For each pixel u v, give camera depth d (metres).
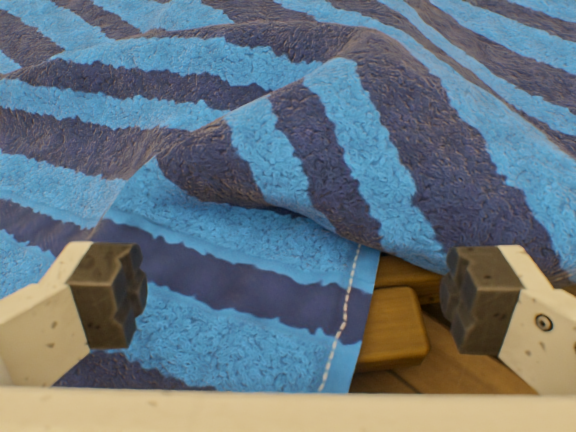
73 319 0.090
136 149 0.190
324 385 0.127
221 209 0.151
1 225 0.194
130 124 0.197
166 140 0.178
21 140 0.217
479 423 0.051
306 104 0.128
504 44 0.227
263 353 0.129
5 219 0.196
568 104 0.202
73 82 0.200
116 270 0.091
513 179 0.123
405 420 0.051
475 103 0.137
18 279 0.177
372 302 0.139
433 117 0.130
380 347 0.132
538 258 0.119
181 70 0.183
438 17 0.229
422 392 0.147
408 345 0.131
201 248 0.146
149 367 0.135
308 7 0.220
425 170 0.124
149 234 0.142
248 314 0.135
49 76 0.202
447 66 0.197
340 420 0.052
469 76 0.202
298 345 0.129
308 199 0.126
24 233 0.190
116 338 0.094
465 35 0.227
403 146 0.126
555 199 0.119
